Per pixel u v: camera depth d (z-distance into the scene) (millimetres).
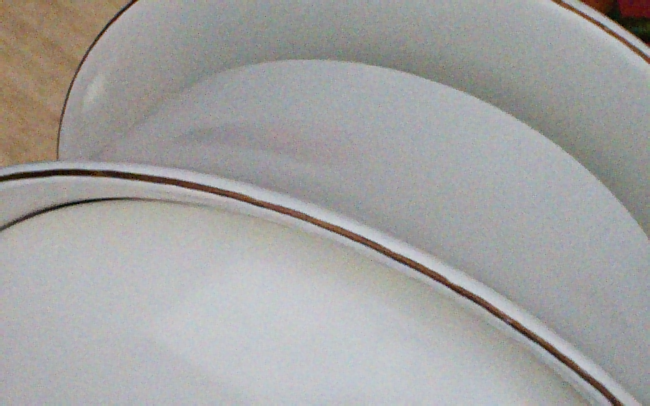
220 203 83
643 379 98
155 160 99
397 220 91
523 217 101
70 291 96
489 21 118
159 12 131
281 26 131
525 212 102
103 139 150
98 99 144
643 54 111
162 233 94
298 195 90
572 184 110
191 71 140
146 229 94
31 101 458
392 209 93
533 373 90
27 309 99
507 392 89
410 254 80
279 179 93
